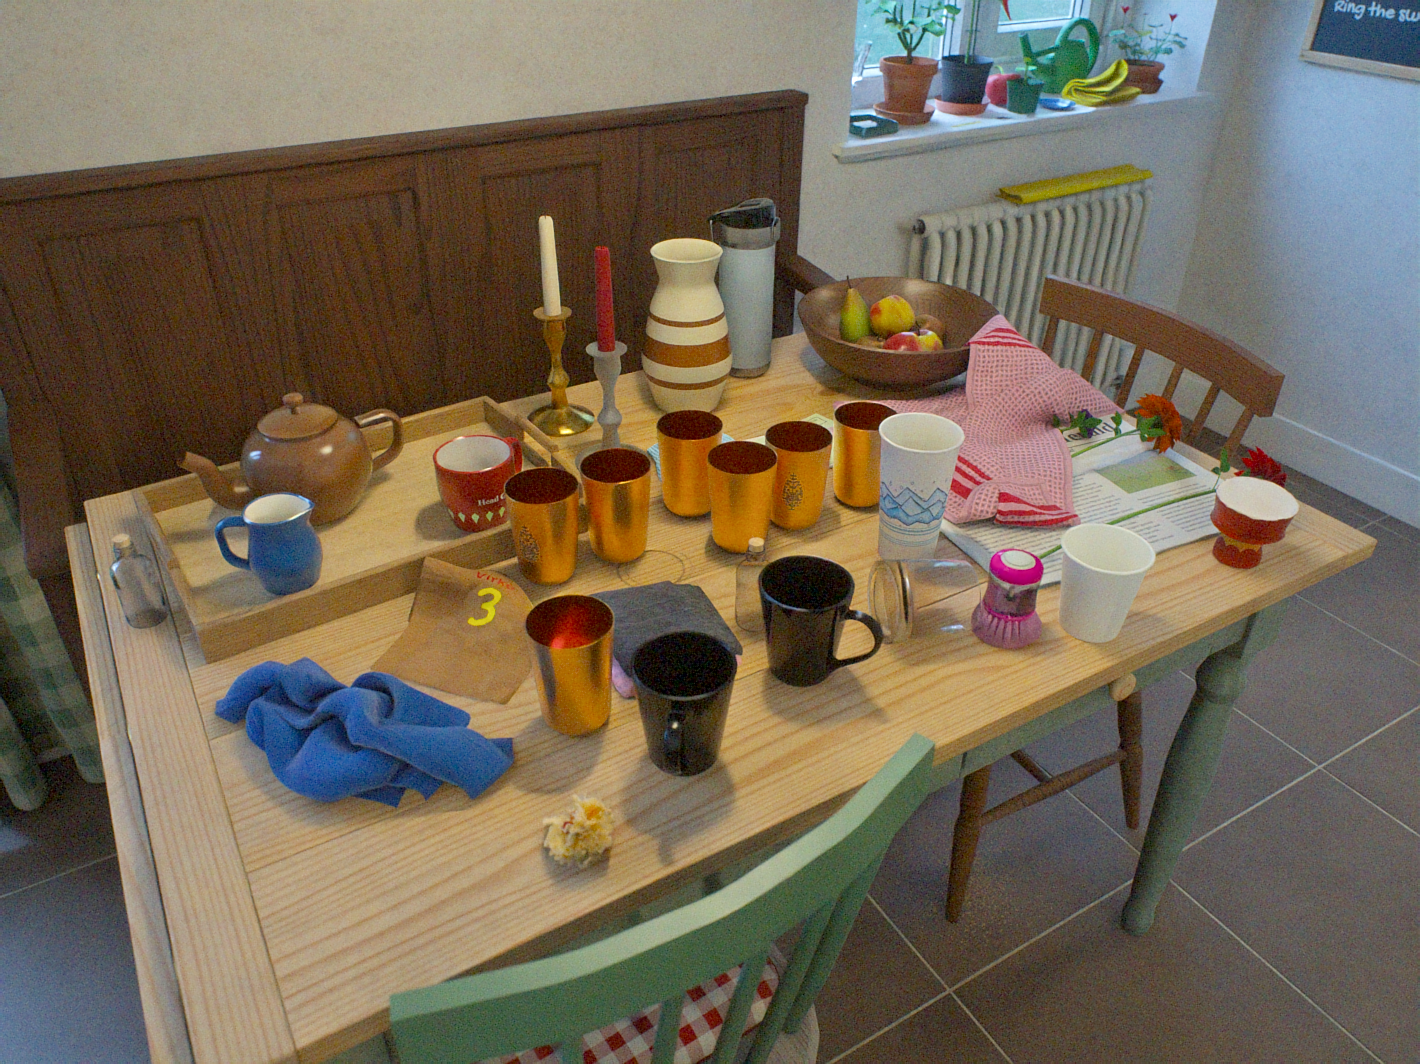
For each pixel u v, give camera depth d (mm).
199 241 1657
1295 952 1650
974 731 985
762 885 703
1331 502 2775
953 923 1687
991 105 2553
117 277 1616
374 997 753
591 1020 673
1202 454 1430
